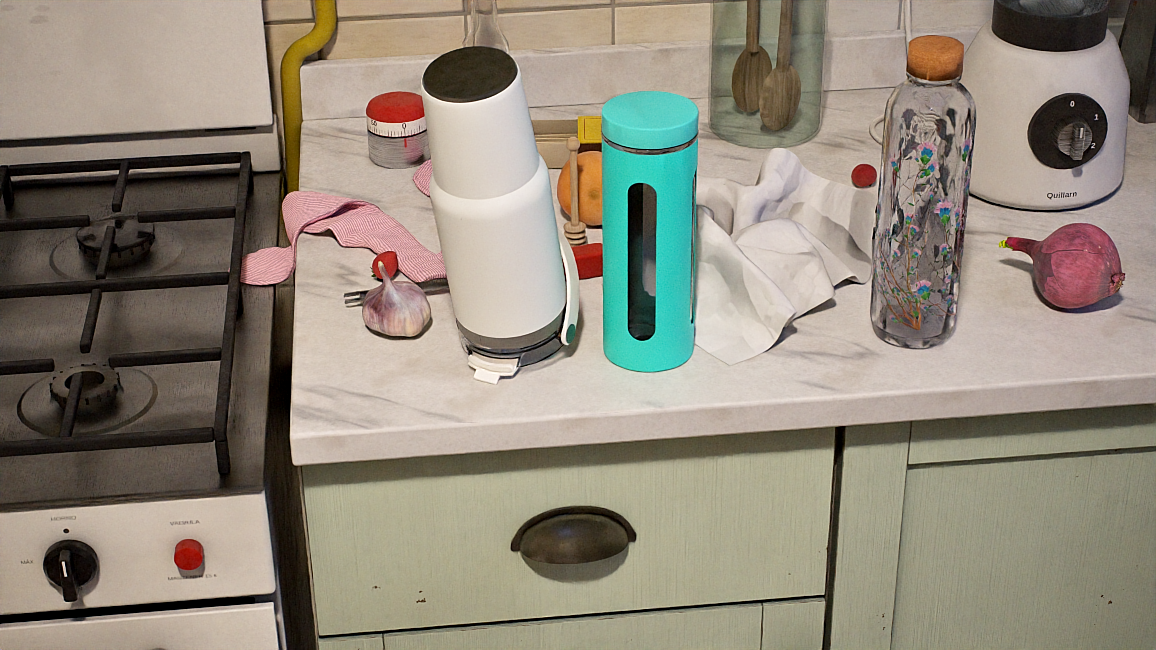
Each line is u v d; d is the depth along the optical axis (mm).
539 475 1526
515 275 1445
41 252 1783
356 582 1558
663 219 1449
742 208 1658
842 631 1644
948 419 1544
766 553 1592
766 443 1535
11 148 1883
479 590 1577
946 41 1446
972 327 1574
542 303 1475
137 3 1816
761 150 1879
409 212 1769
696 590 1603
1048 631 1681
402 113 1823
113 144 1893
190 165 1872
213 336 1644
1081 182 1734
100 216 1847
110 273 1740
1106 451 1589
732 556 1589
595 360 1535
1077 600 1667
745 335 1552
